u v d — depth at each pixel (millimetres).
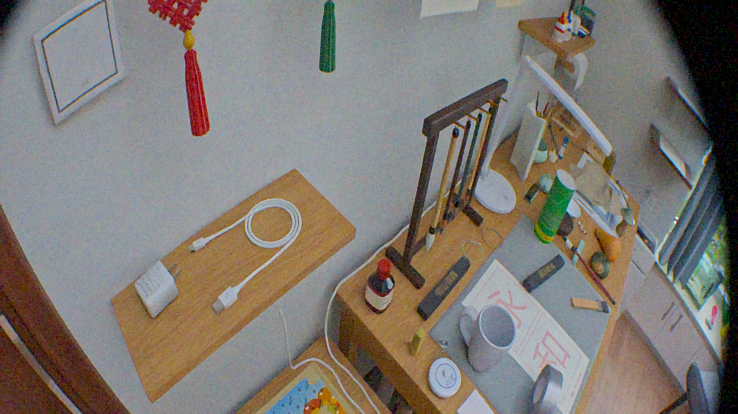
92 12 215
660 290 1435
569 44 801
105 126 301
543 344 756
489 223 948
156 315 404
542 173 1109
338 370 856
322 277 798
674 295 1348
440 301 791
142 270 438
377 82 580
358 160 665
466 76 779
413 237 763
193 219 464
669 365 1481
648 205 1355
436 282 833
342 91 536
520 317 792
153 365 375
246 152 472
